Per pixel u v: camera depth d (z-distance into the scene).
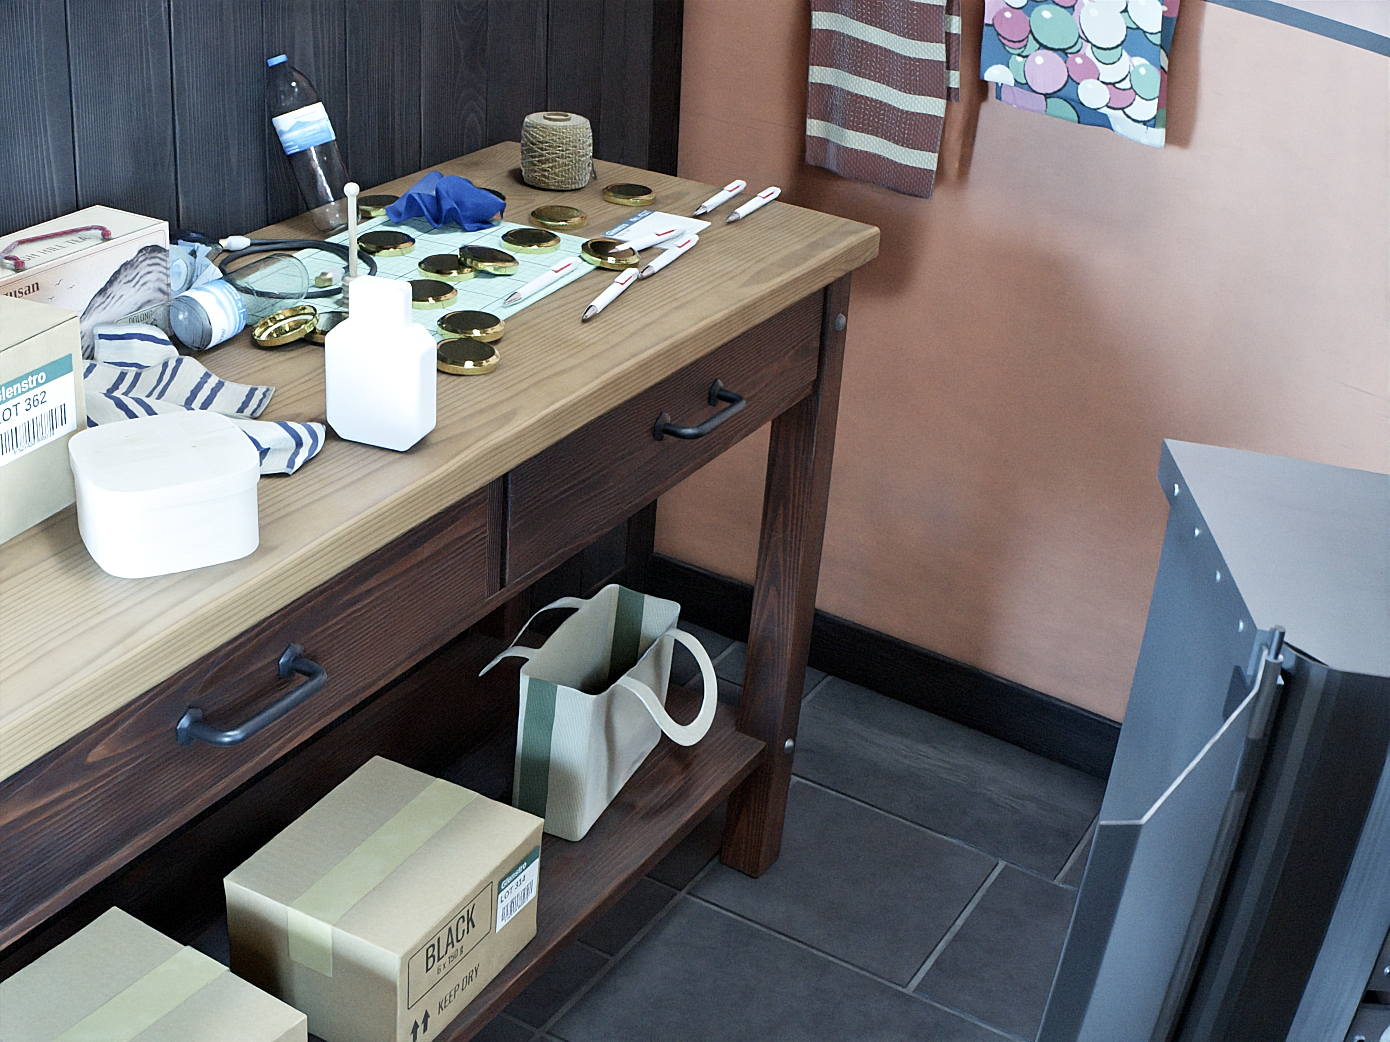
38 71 1.441
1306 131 1.749
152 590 1.141
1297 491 0.781
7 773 1.033
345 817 1.742
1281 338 1.897
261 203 1.725
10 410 1.158
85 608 1.124
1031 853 2.212
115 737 1.139
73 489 1.239
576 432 1.456
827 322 1.778
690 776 2.031
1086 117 1.871
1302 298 1.854
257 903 1.659
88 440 1.182
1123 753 0.894
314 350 1.461
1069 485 2.187
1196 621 0.776
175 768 1.199
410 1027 1.647
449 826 1.728
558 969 2.062
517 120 2.010
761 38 2.159
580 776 1.888
